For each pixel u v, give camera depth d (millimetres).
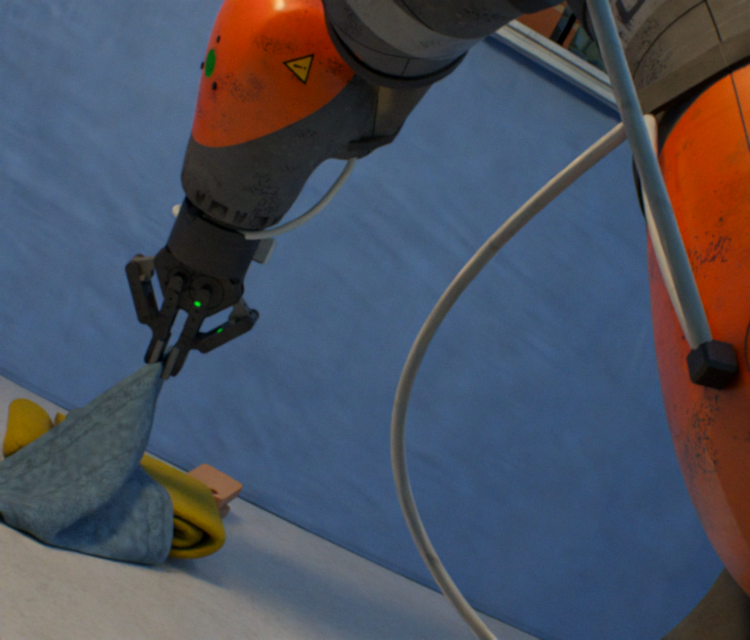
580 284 1609
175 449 1545
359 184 1551
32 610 811
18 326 1500
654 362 1636
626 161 1603
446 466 1602
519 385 1609
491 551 1630
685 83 450
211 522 1098
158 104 1501
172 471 1215
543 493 1632
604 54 352
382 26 776
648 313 1631
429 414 1593
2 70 1467
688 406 371
